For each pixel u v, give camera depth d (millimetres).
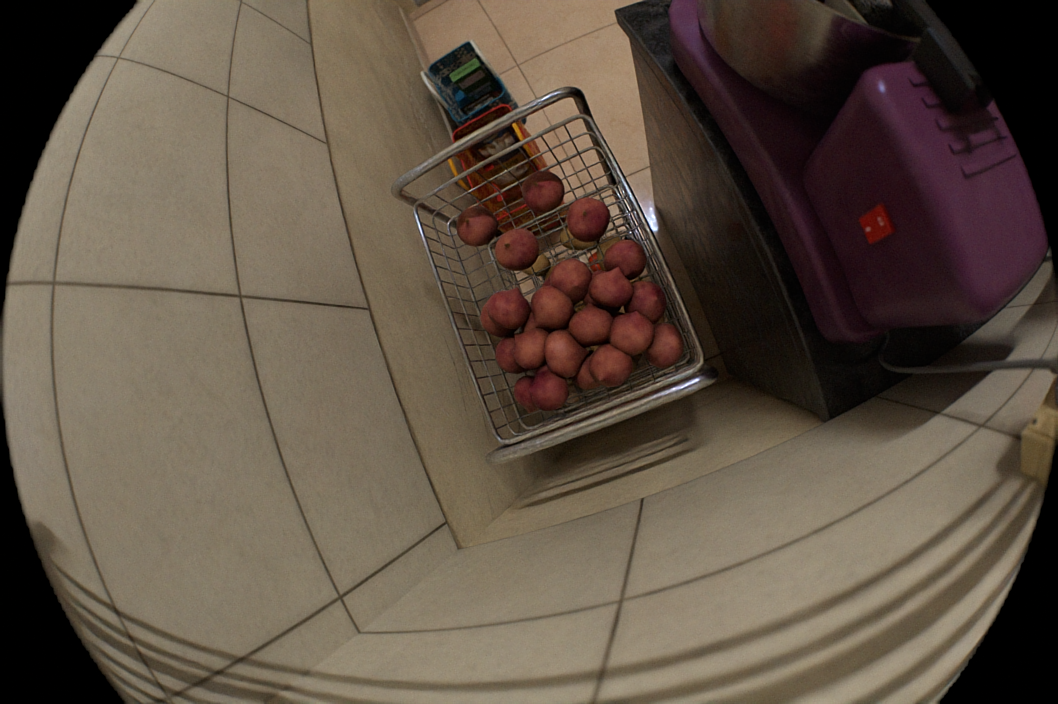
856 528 194
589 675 186
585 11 1282
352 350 505
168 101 283
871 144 184
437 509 537
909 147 150
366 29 960
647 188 1258
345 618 325
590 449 1026
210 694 162
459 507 603
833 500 243
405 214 806
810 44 211
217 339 318
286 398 379
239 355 339
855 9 201
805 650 129
